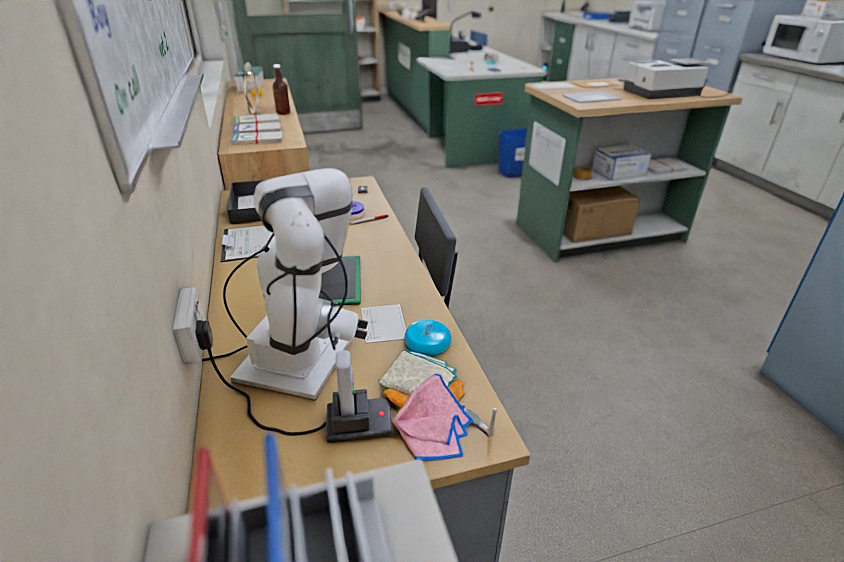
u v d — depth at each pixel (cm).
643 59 496.1
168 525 68.1
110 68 78.4
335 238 101.3
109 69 77.8
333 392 103.2
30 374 45.3
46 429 46.6
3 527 38.4
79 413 53.5
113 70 79.8
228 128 241.2
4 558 38.0
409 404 101.4
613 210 298.3
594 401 209.4
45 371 48.0
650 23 497.7
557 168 283.8
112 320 66.8
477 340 241.9
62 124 60.4
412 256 160.7
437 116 495.3
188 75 165.7
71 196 59.9
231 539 57.8
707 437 194.2
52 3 63.0
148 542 66.1
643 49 494.1
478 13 427.0
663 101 265.9
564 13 652.8
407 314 134.9
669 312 261.8
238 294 142.3
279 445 98.9
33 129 52.9
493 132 429.9
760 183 403.1
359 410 99.2
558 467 182.4
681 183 319.9
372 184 210.3
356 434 98.9
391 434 100.0
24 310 45.9
